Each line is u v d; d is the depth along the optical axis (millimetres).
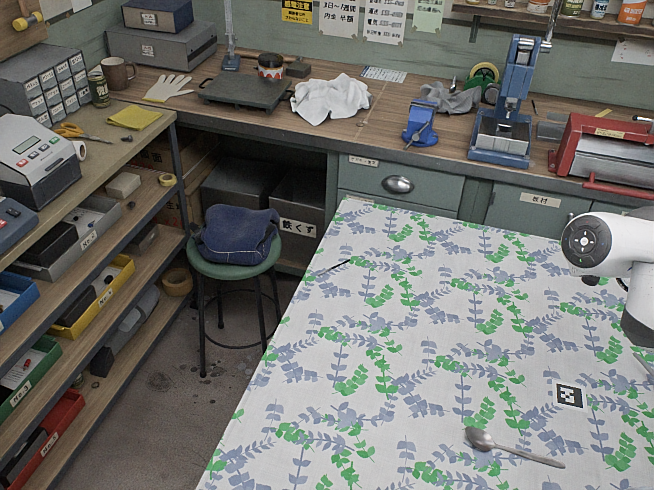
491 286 1390
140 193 1876
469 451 1042
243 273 1711
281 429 1063
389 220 1583
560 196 1626
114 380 1884
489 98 1911
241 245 1680
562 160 1539
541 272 1437
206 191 2214
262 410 1093
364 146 1695
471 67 2044
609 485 1001
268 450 1029
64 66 1699
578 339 1266
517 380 1172
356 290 1361
